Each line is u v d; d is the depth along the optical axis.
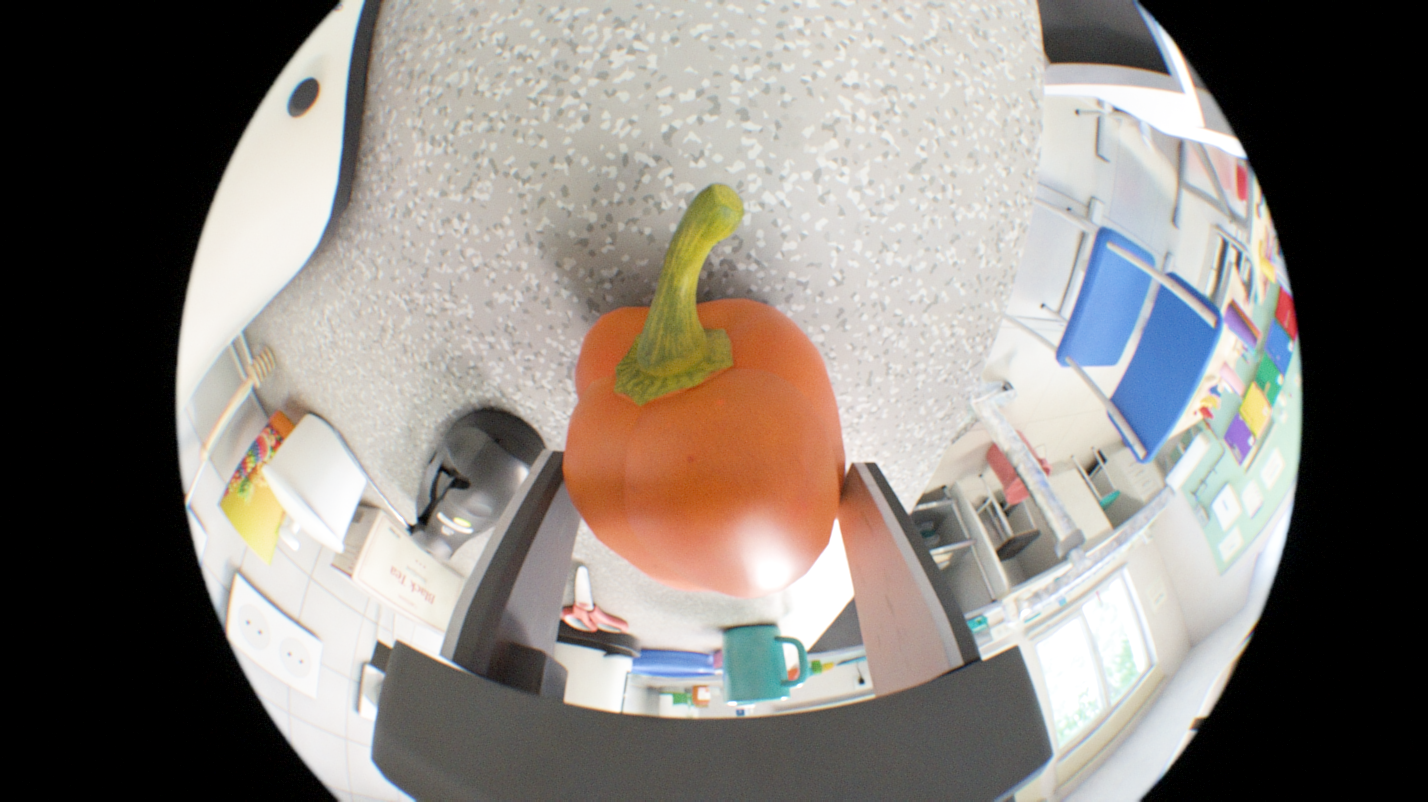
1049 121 0.554
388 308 0.088
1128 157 0.505
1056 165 0.656
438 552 0.159
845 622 1.707
